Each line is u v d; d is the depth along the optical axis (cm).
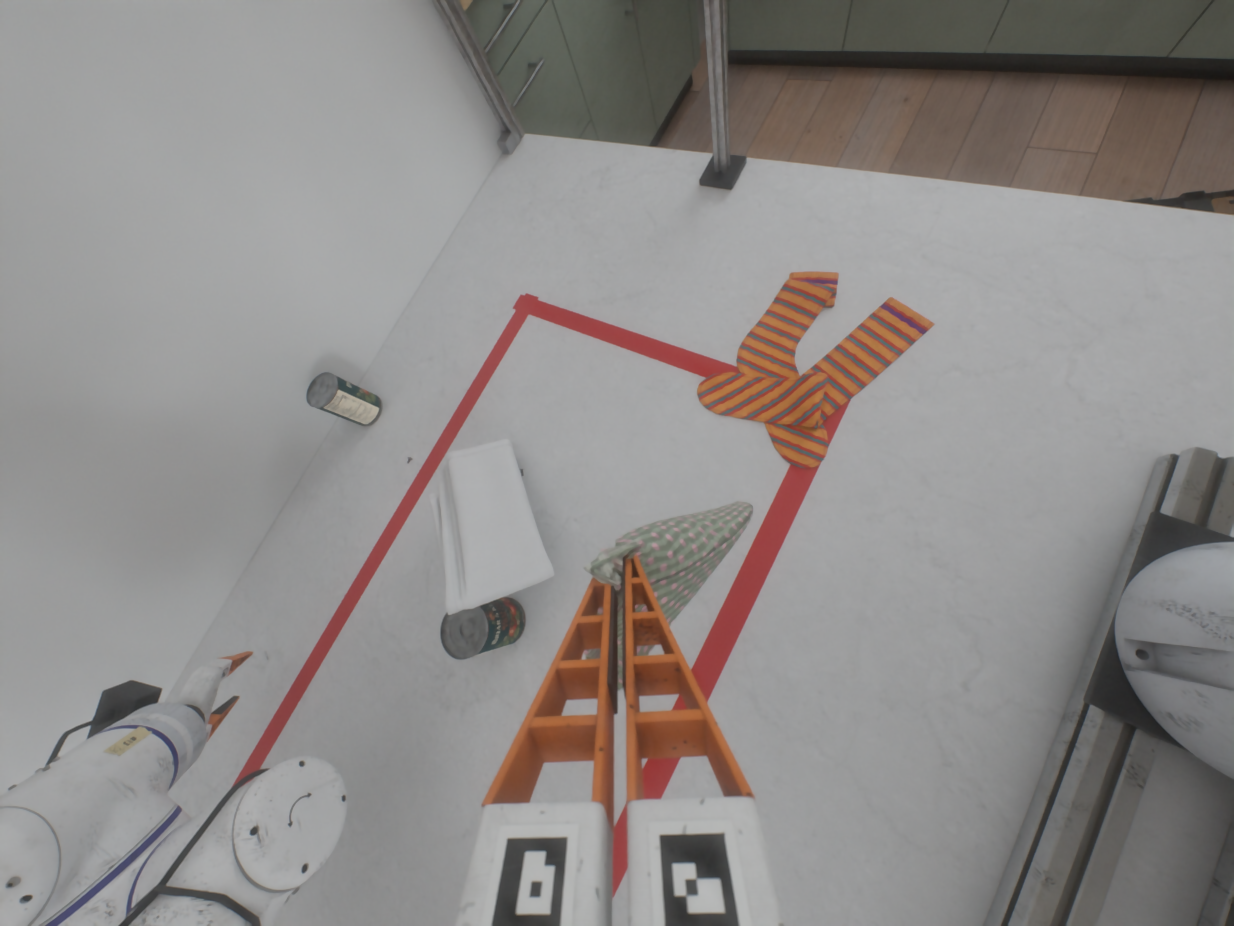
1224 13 101.8
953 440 47.3
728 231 64.6
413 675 60.3
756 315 59.2
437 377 75.3
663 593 16.0
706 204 67.3
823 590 47.2
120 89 44.5
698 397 58.4
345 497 74.2
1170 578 33.1
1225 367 41.5
